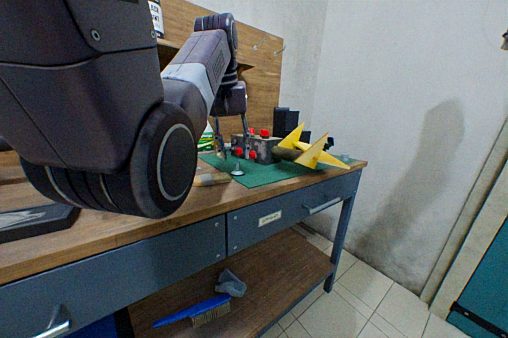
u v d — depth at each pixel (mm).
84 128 80
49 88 69
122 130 88
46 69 65
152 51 104
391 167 1032
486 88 720
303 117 1371
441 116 836
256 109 1071
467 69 752
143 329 648
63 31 61
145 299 753
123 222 293
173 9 703
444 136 838
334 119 1273
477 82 736
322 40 1255
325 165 666
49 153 93
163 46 615
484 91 725
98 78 73
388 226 1093
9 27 57
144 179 104
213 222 367
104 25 72
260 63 998
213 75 246
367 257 1232
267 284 835
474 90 746
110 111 81
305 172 574
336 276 1138
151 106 107
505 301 729
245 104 383
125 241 275
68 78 67
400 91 945
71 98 71
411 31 875
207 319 677
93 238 254
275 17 992
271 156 648
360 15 1041
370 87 1057
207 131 807
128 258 286
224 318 690
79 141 85
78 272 251
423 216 947
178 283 828
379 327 865
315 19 1165
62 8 59
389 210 1075
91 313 277
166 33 712
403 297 1014
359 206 1222
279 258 991
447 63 795
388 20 940
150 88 105
